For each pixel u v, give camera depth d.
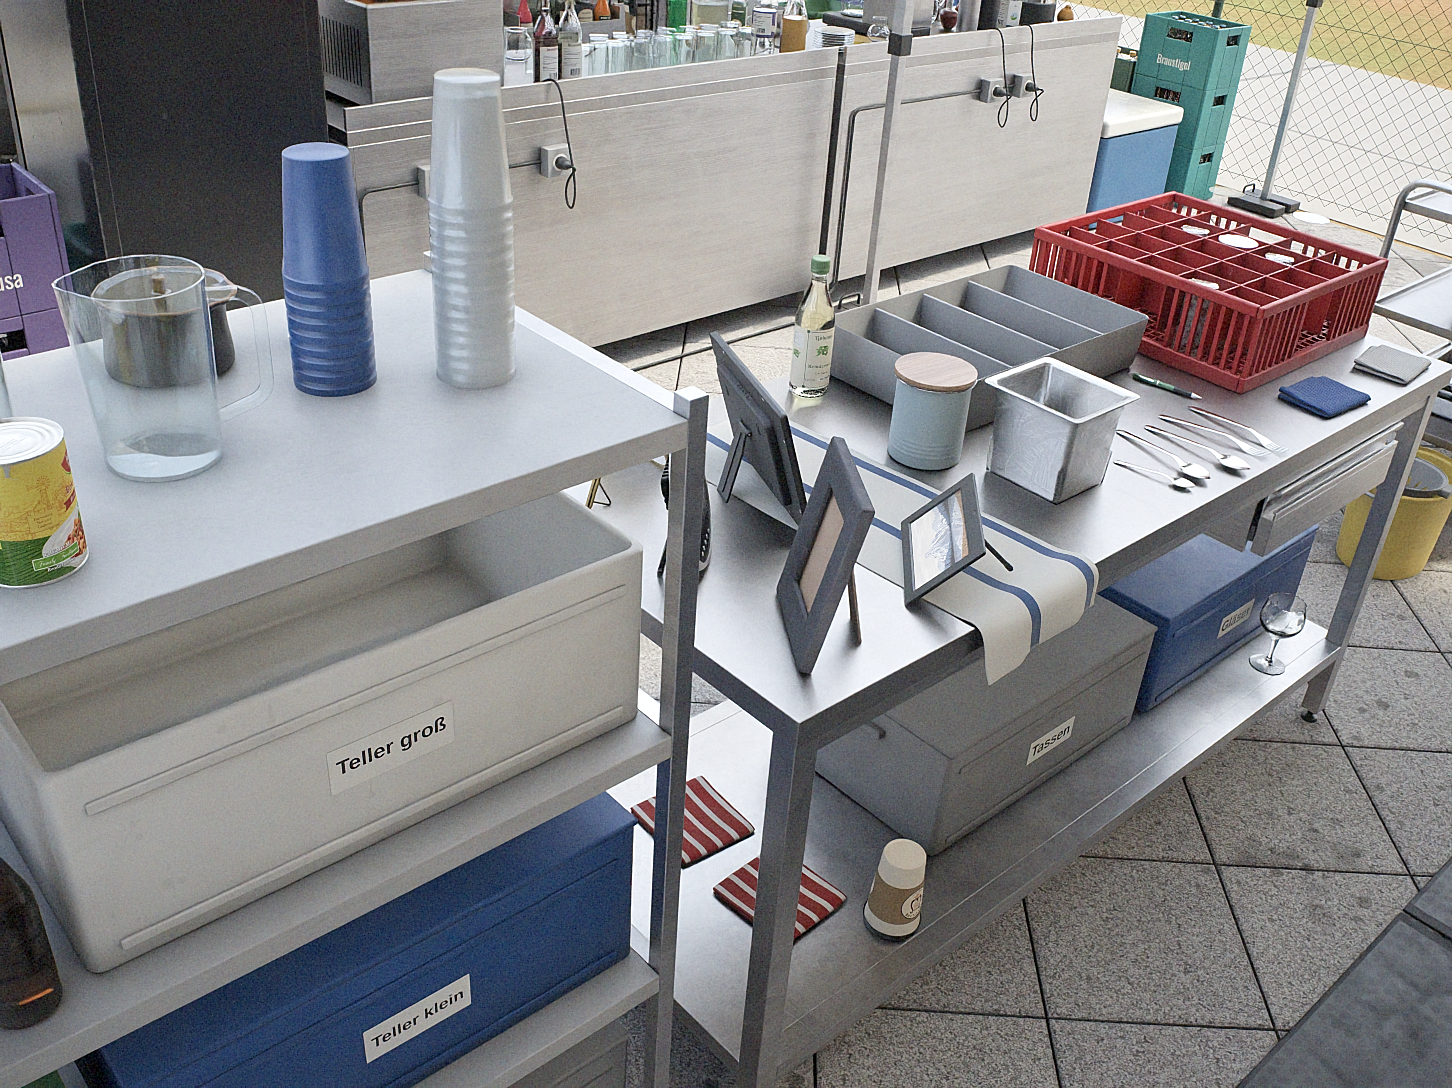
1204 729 2.620
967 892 2.208
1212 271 2.544
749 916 2.126
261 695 1.121
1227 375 2.395
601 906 1.578
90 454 1.130
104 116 3.007
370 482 1.119
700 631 1.658
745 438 1.895
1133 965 2.377
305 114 3.329
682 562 1.338
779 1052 1.915
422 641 1.212
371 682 1.191
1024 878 2.243
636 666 1.432
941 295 2.498
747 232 4.544
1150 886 2.549
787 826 1.622
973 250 5.713
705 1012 1.968
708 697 2.970
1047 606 1.772
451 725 1.281
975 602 1.747
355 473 1.130
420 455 1.164
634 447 1.223
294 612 1.581
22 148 3.438
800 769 1.585
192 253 3.287
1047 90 5.324
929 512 1.852
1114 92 6.315
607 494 1.935
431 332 1.395
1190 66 6.190
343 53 3.582
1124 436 2.209
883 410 2.234
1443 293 3.912
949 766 2.170
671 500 1.318
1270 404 2.361
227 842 1.157
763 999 1.787
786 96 4.396
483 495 1.127
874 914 2.106
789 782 1.588
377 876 1.249
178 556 1.005
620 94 3.948
